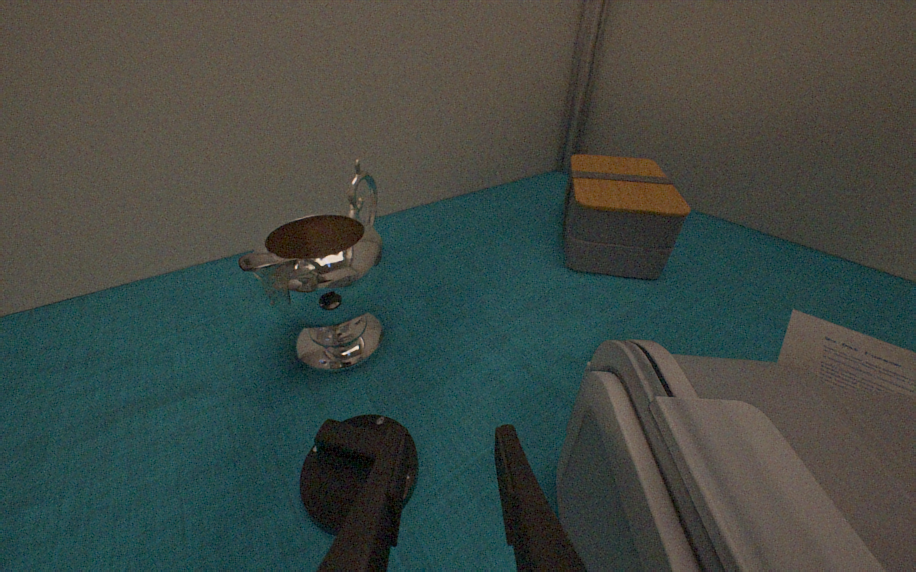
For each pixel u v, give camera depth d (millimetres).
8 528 195
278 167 416
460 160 560
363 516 60
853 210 409
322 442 197
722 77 467
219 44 337
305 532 194
